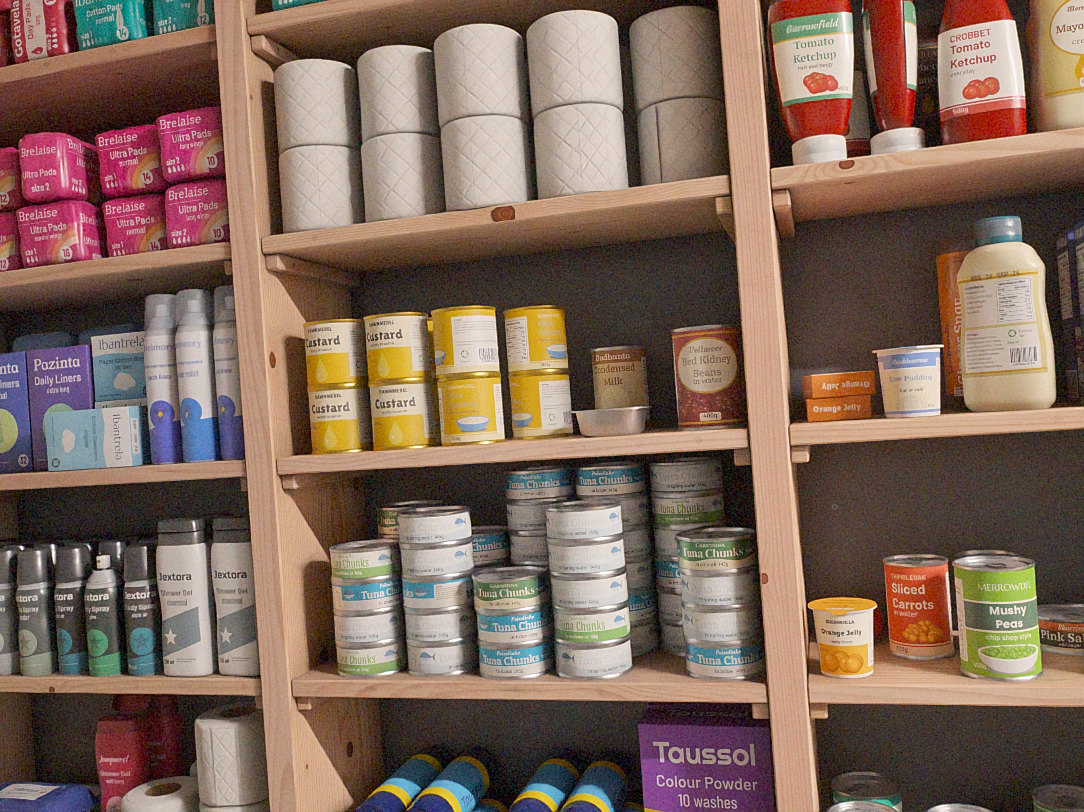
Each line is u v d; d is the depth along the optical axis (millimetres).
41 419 1284
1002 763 1135
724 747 1061
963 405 1050
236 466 1154
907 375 966
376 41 1195
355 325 1149
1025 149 916
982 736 1141
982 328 962
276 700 1139
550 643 1100
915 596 1035
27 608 1247
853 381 1019
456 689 1080
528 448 1054
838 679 985
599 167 1045
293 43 1183
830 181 968
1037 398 937
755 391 984
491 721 1308
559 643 1067
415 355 1120
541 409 1145
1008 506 1130
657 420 1241
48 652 1252
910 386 965
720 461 1154
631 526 1135
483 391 1099
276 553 1136
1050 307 1115
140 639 1204
